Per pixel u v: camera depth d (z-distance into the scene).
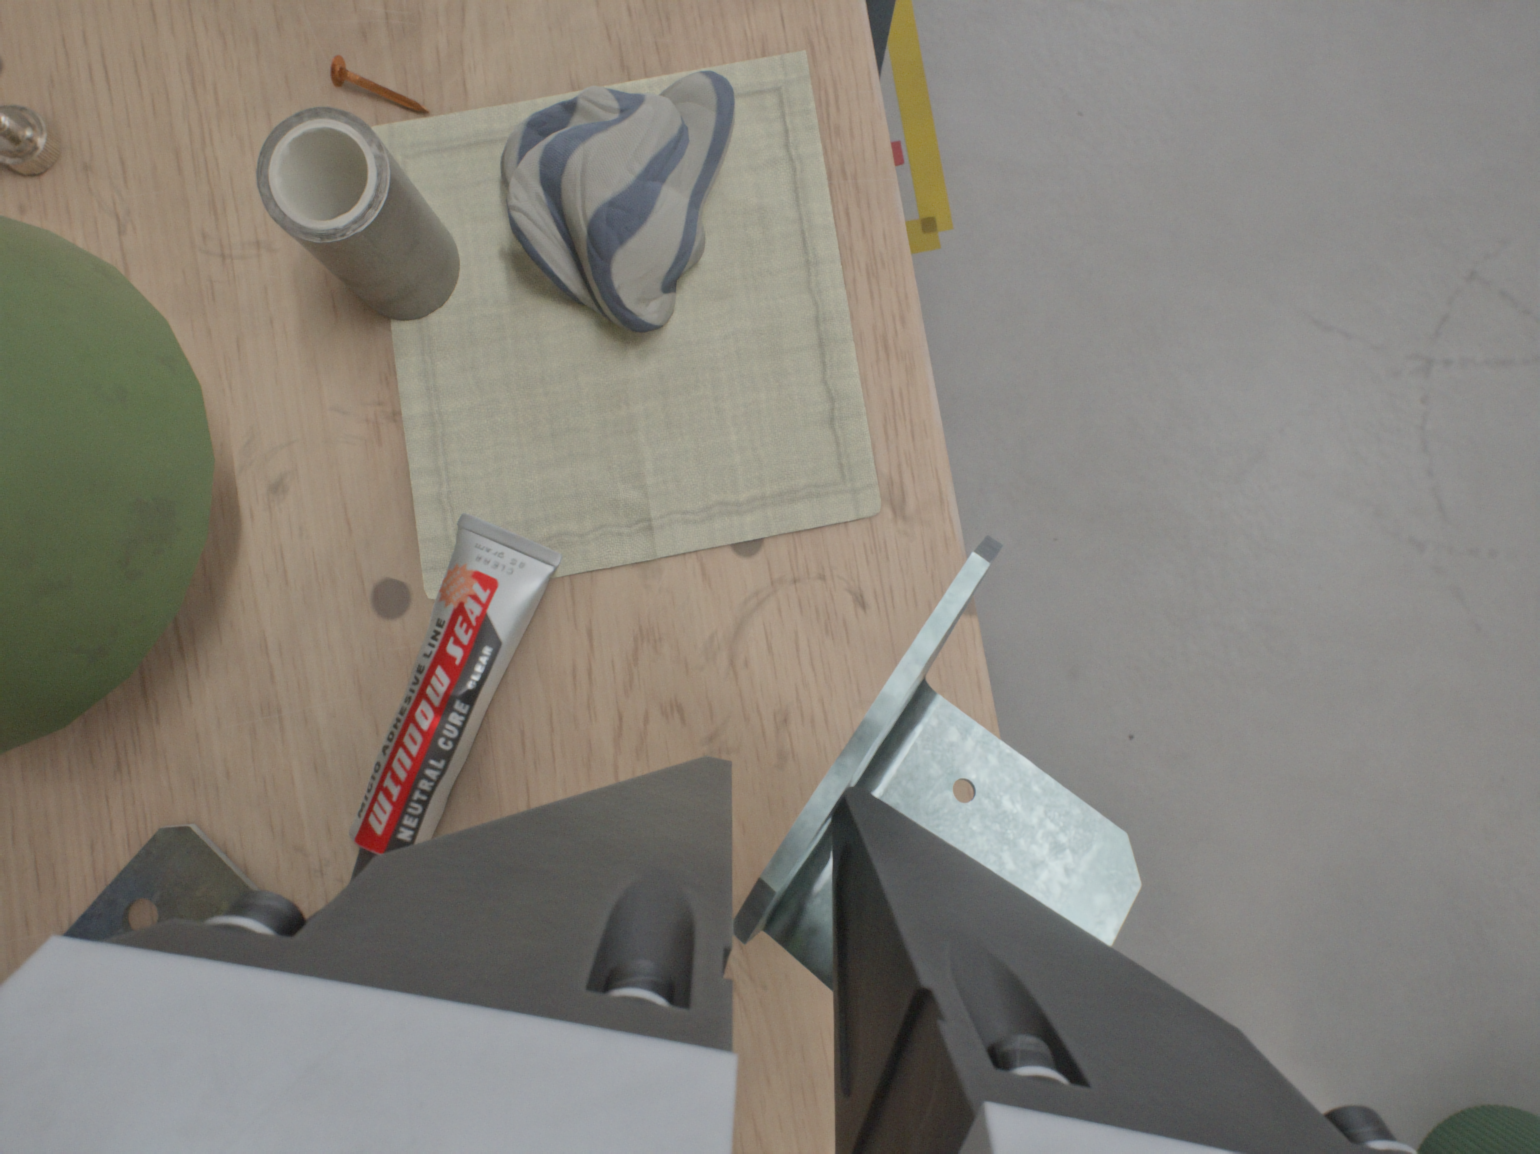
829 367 0.271
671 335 0.271
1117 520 1.181
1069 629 1.168
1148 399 1.195
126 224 0.273
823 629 0.265
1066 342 1.201
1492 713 1.165
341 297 0.272
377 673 0.263
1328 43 1.239
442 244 0.257
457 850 0.071
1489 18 1.244
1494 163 1.227
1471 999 1.135
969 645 0.265
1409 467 1.191
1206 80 1.233
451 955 0.056
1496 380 1.202
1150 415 1.193
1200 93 1.232
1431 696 1.166
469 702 0.245
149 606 0.211
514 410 0.268
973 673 0.264
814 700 0.263
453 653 0.246
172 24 0.279
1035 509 1.181
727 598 0.266
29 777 0.259
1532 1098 1.126
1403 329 1.206
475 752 0.261
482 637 0.247
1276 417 1.195
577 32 0.280
